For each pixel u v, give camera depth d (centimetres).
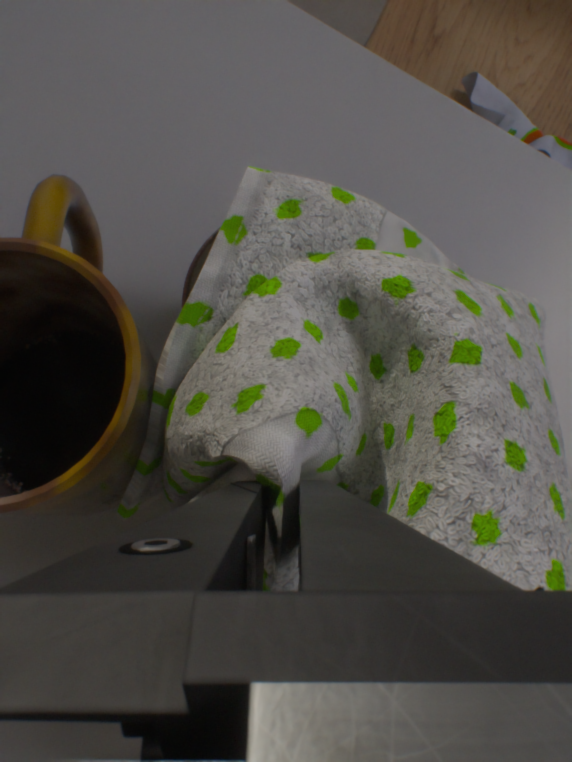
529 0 68.3
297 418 14.5
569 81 66.2
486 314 18.4
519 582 14.1
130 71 31.7
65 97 31.2
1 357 25.3
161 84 31.6
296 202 20.9
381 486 19.5
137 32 32.2
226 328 18.1
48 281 21.2
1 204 29.8
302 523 8.7
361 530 8.2
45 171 30.2
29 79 31.3
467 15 67.6
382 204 30.6
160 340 28.6
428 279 18.2
